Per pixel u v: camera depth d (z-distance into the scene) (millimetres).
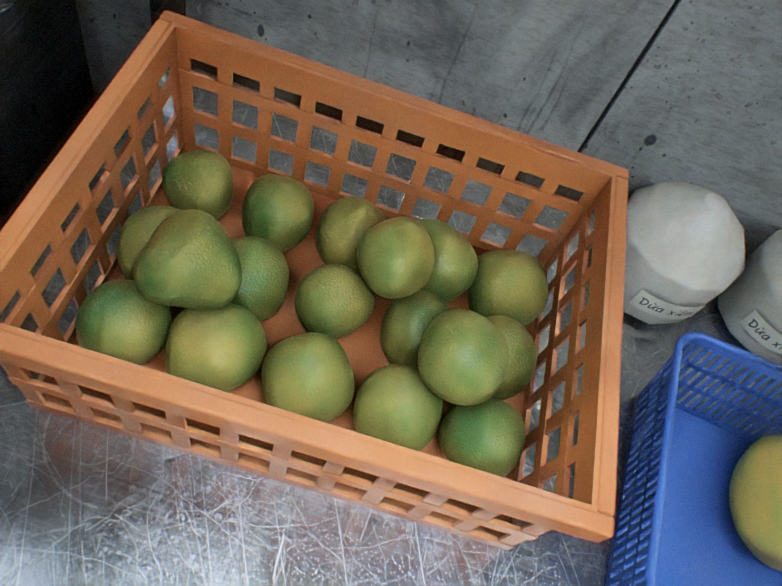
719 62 636
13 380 467
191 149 668
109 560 471
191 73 590
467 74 720
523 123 753
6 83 606
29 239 428
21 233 424
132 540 481
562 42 662
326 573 499
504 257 600
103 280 566
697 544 576
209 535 495
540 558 542
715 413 655
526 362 558
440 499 469
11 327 391
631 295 661
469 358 484
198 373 491
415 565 517
